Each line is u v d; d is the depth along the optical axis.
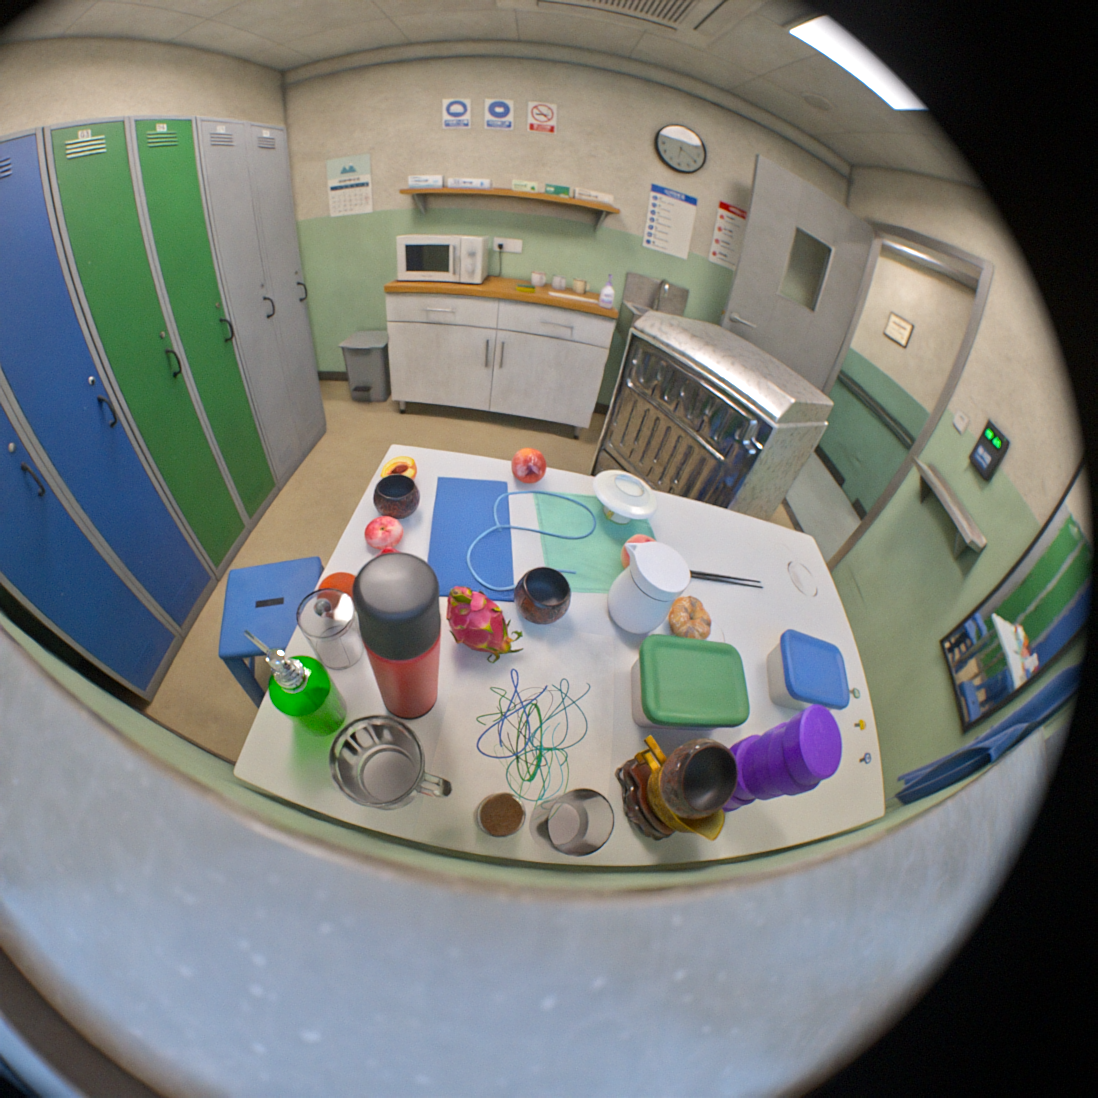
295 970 0.052
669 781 0.280
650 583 0.451
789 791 0.218
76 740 0.086
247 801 0.284
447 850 0.440
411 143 1.339
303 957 0.055
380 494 0.666
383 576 0.295
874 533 0.982
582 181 1.313
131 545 0.996
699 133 0.786
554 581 0.578
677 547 0.656
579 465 2.016
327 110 1.175
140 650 1.073
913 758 0.443
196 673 1.236
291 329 1.591
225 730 1.103
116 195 0.489
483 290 1.612
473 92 1.011
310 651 0.536
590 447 2.142
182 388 1.066
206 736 1.082
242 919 0.060
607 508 0.697
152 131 0.436
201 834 0.074
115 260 0.612
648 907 0.059
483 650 0.505
